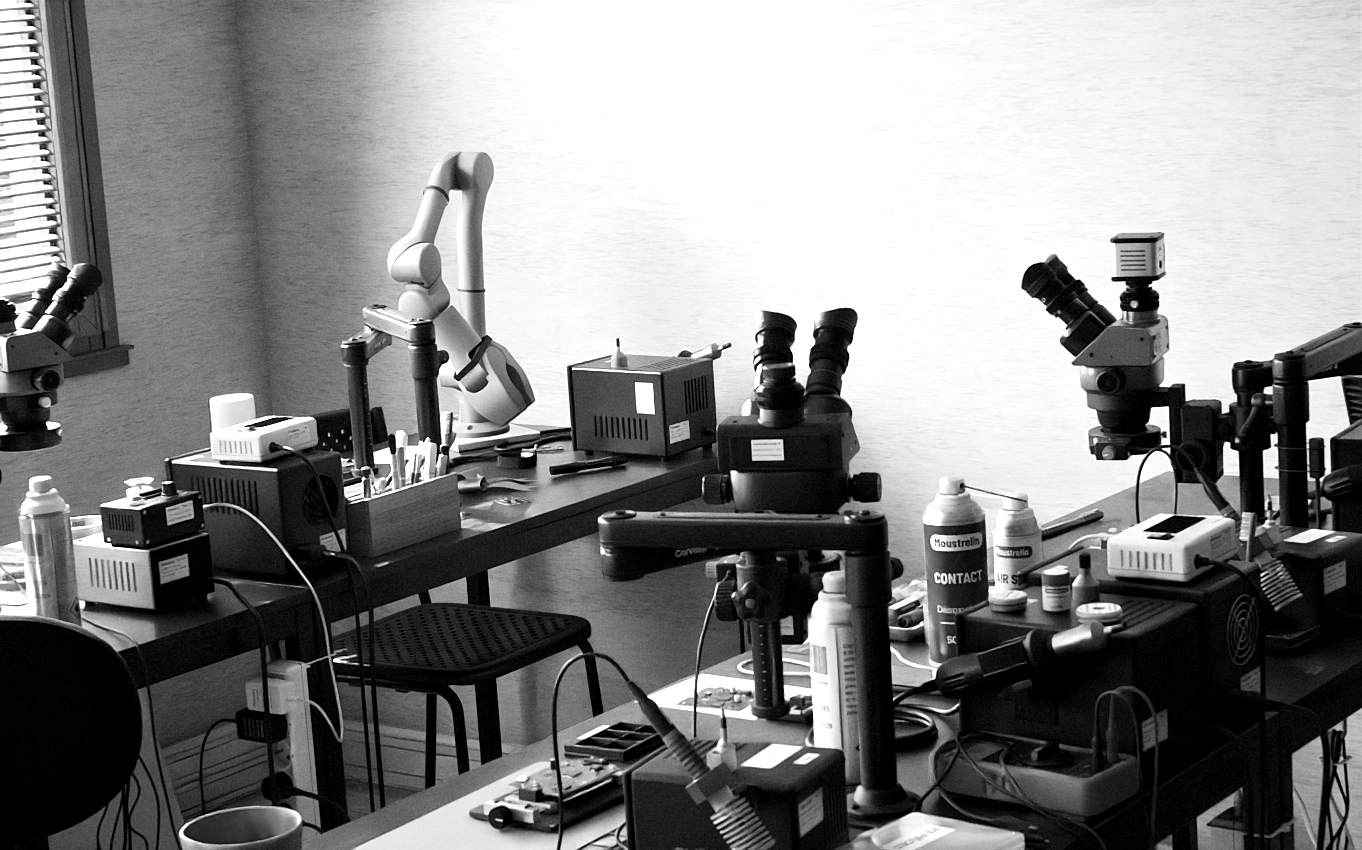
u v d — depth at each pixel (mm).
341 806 3809
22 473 4883
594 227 4834
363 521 3903
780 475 2902
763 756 2491
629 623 4950
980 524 3108
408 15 4996
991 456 4443
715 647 4845
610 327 4853
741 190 4636
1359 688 3067
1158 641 2692
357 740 5346
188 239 5177
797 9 4505
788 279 4612
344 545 3868
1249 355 4146
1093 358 3526
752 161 4612
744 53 4582
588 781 2703
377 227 5134
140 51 5056
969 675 2708
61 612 3530
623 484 4314
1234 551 2874
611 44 4740
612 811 2688
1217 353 4176
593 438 4554
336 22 5101
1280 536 3220
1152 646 2682
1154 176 4184
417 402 4194
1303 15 3999
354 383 4247
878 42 4427
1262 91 4057
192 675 5244
